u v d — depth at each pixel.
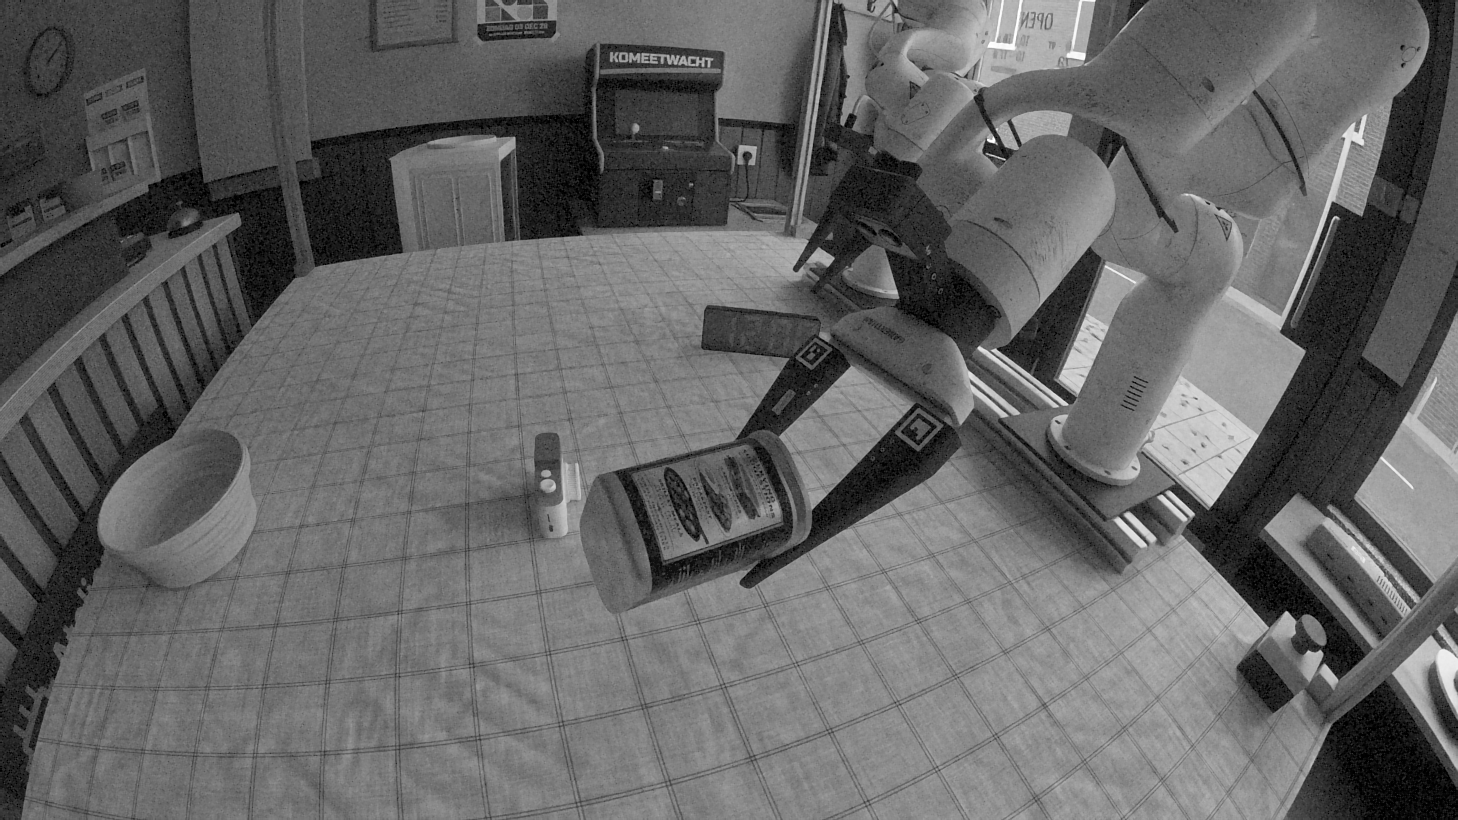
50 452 0.350
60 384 0.375
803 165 1.189
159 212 1.355
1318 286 0.824
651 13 1.673
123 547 0.297
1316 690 0.286
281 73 0.684
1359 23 0.101
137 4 0.832
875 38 1.958
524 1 1.502
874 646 0.379
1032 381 0.680
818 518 0.261
